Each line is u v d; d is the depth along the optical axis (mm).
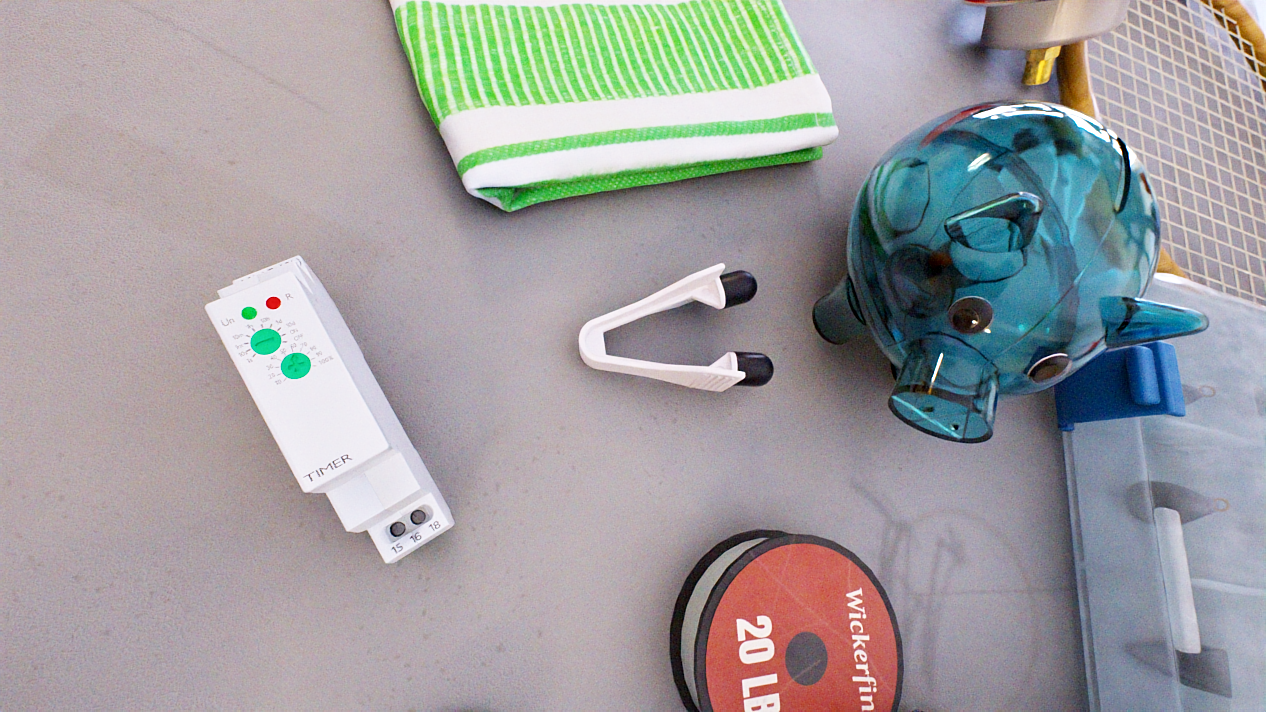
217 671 141
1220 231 324
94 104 166
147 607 140
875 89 269
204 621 143
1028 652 212
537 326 189
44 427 143
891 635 171
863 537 204
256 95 181
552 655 164
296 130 182
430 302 180
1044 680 211
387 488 119
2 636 131
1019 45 274
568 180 186
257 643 145
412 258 182
